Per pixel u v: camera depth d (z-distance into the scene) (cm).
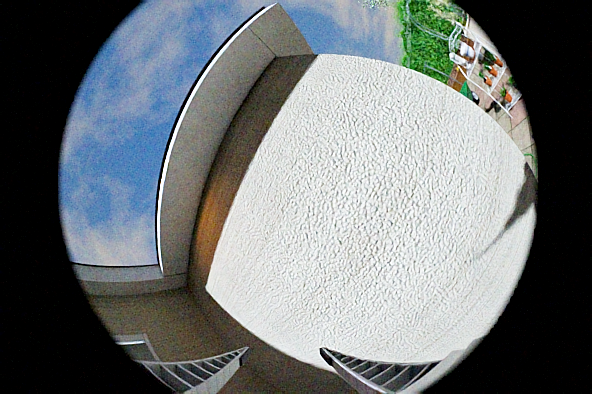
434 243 20.9
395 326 19.7
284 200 42.7
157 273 62.0
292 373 28.6
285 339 35.1
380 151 30.6
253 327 43.8
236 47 40.3
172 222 60.7
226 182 59.9
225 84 49.5
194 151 56.2
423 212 23.7
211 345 49.3
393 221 27.3
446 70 207.6
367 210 30.8
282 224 42.0
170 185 52.7
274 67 56.3
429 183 23.6
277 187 44.6
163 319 41.7
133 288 36.4
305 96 43.8
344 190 34.2
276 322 38.4
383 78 30.5
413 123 26.3
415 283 21.2
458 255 16.2
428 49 198.4
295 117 44.7
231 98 56.2
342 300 29.6
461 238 16.7
